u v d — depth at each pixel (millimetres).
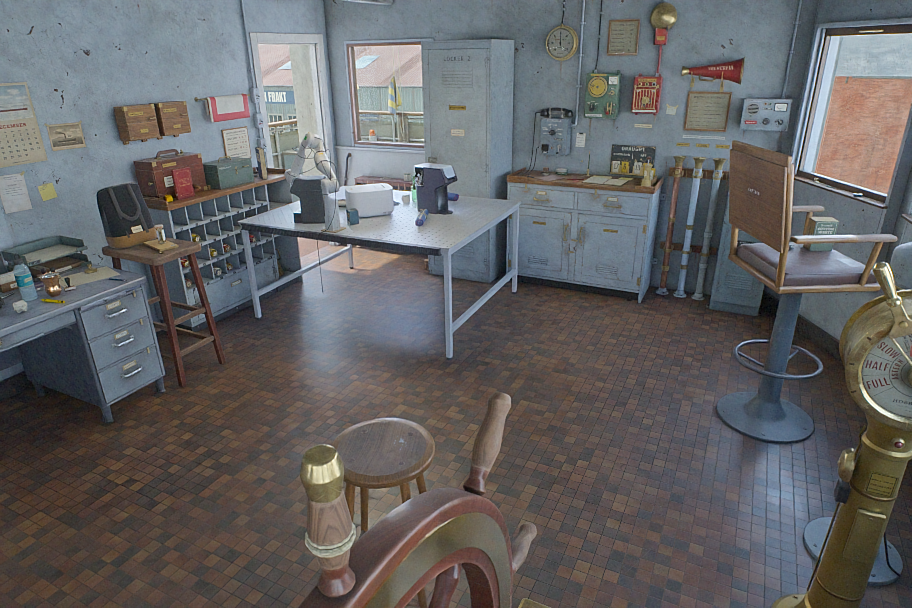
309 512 473
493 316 4460
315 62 5472
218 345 3767
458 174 4857
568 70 4646
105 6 3634
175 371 3751
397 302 4741
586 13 4437
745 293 4313
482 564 821
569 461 2867
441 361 3821
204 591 2194
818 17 3806
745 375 3593
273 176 4731
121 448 3013
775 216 2533
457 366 3757
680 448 2945
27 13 3254
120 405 3390
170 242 3485
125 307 3175
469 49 4436
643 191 4304
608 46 4441
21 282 2875
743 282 4291
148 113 3886
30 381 3581
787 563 2269
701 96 4292
